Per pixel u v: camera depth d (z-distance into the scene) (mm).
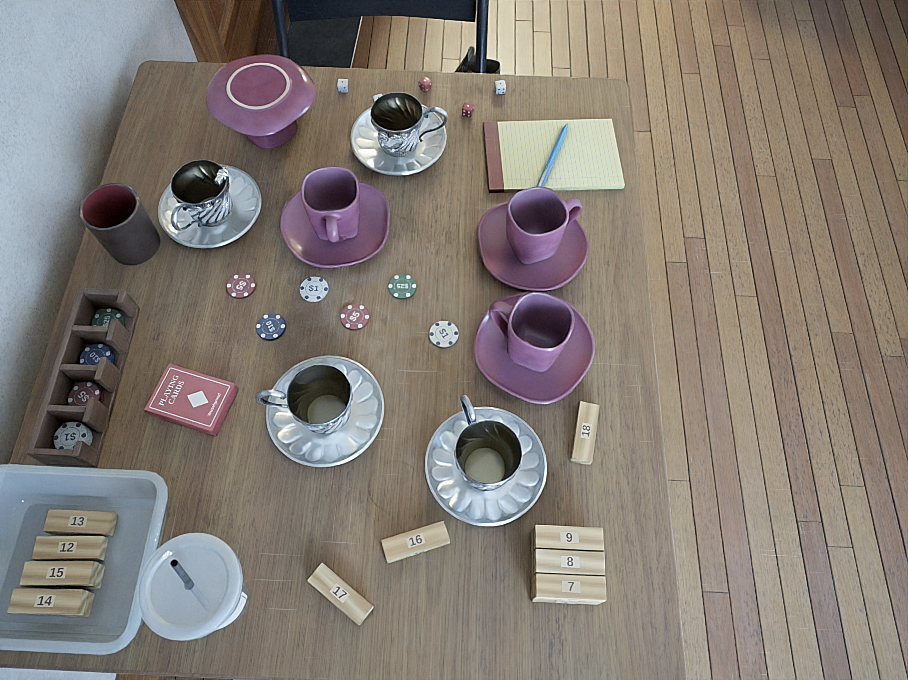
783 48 2211
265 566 796
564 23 2252
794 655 1437
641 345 924
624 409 884
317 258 968
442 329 928
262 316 938
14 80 891
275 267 972
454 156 1062
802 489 1589
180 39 1403
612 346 923
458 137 1078
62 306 942
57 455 801
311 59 2029
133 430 866
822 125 2073
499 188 1025
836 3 2306
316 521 819
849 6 2300
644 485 841
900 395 1693
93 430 857
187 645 759
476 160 1059
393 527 817
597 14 2272
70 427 841
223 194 949
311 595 783
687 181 1975
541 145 1063
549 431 870
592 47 2206
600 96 1119
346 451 849
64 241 1020
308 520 819
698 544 1534
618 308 948
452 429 862
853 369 1722
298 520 819
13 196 899
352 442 858
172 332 926
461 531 815
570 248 982
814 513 1566
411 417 877
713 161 2011
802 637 1452
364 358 912
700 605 1478
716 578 1502
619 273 973
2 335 889
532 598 767
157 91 1115
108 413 866
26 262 932
